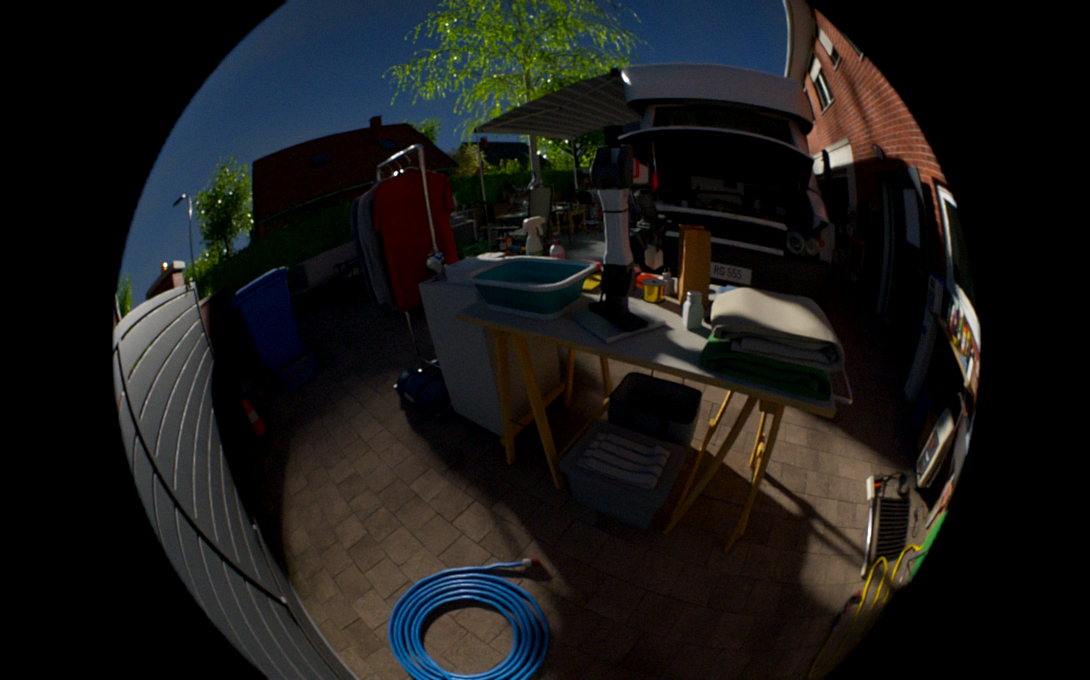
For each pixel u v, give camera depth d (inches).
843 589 13.81
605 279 32.04
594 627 27.54
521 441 61.31
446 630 27.06
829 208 249.38
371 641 21.90
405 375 73.72
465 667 21.40
